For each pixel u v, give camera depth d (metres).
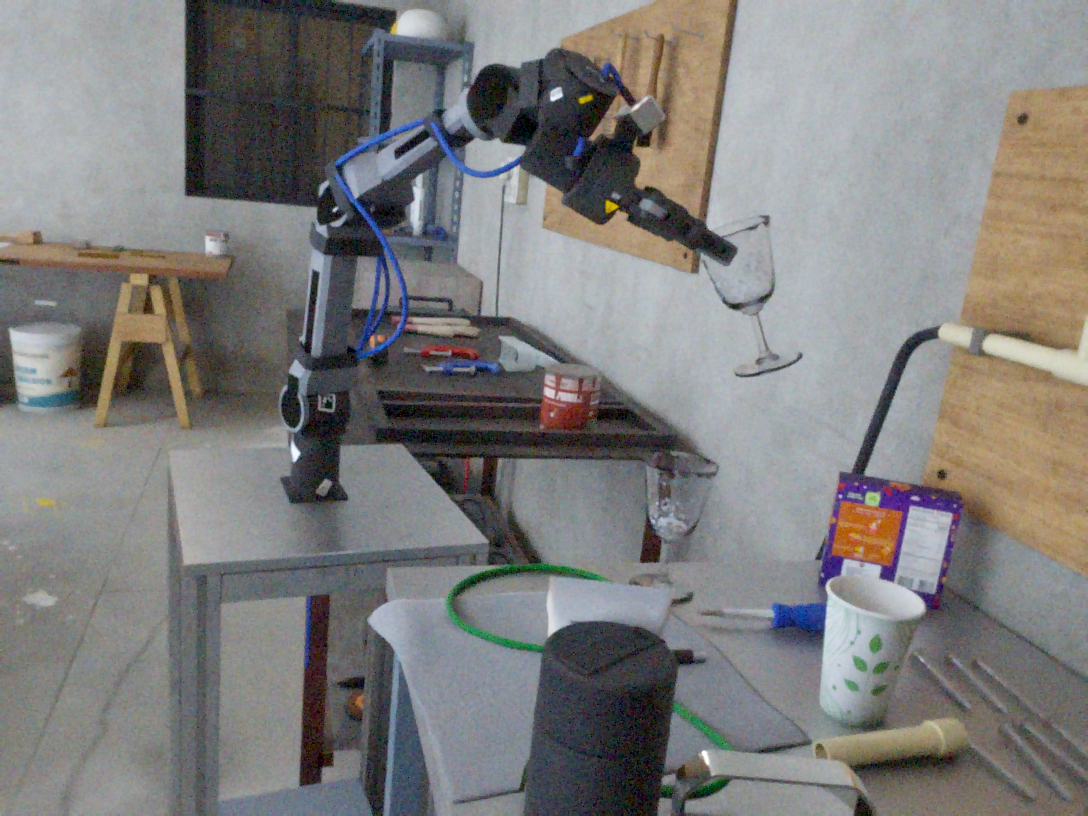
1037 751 0.761
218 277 3.976
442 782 0.647
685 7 1.814
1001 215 0.996
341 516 1.177
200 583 1.020
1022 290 0.965
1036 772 0.732
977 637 0.959
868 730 0.766
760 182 1.546
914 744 0.719
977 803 0.685
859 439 1.264
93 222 4.462
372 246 1.135
